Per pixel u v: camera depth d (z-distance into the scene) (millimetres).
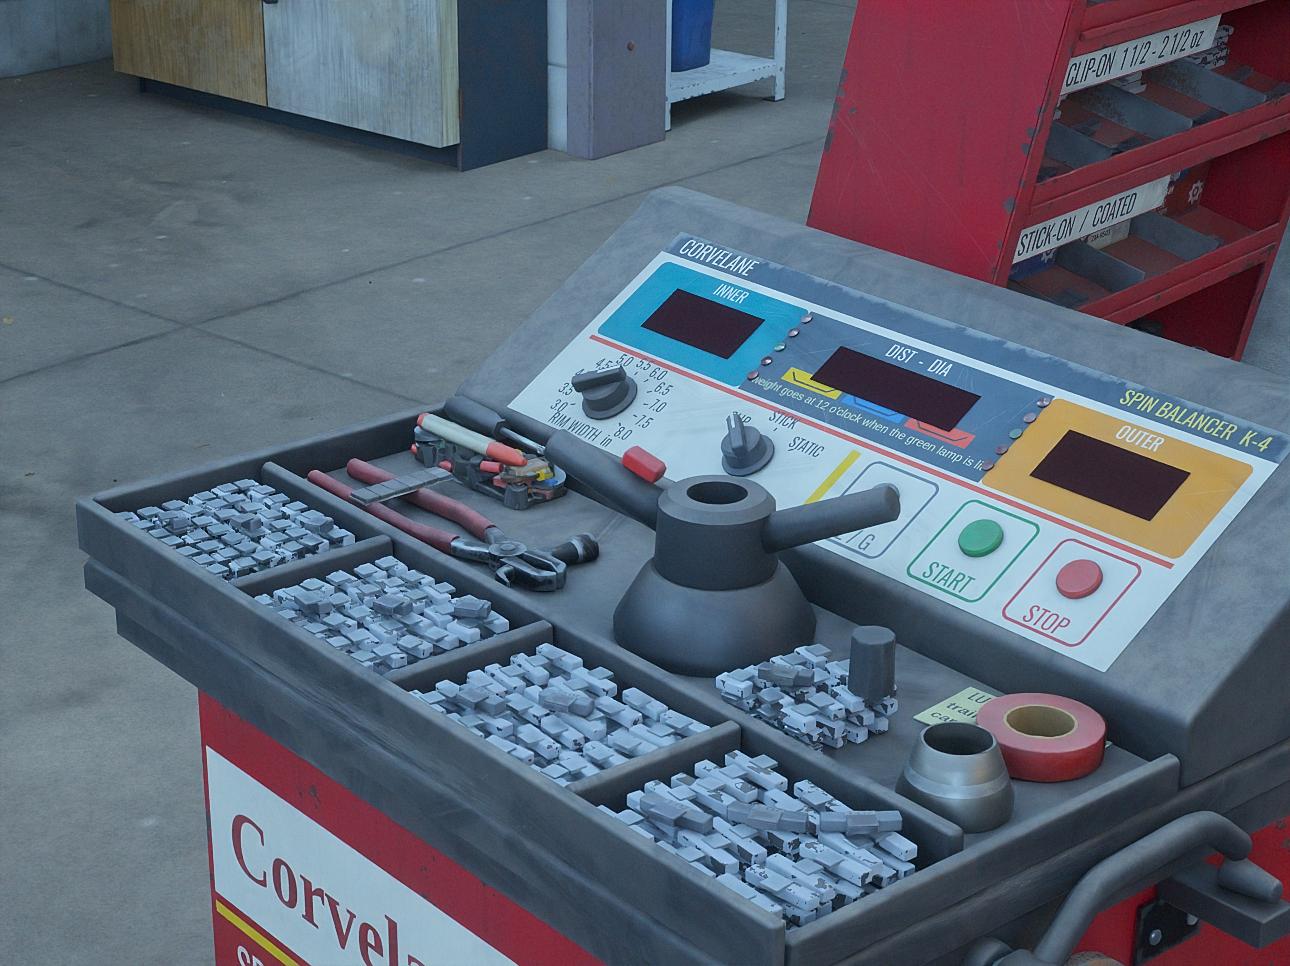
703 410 1704
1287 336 2447
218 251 5075
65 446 4041
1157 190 2120
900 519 1553
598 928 1285
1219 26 2322
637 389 1750
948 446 1581
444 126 5597
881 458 1598
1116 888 1293
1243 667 1373
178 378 4353
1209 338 2458
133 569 1611
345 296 4801
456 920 1506
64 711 3169
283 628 1476
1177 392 1532
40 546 3660
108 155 5792
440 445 1771
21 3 6510
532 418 1777
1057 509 1504
